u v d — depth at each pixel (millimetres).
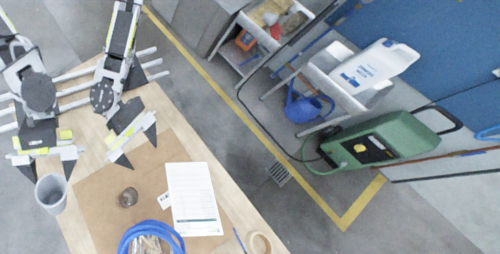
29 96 287
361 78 1282
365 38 1354
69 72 966
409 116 1219
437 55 1148
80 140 834
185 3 1897
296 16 1488
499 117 1070
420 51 1191
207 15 1750
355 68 1285
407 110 1342
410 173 1460
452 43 1093
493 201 1515
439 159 1316
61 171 784
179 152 810
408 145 1210
